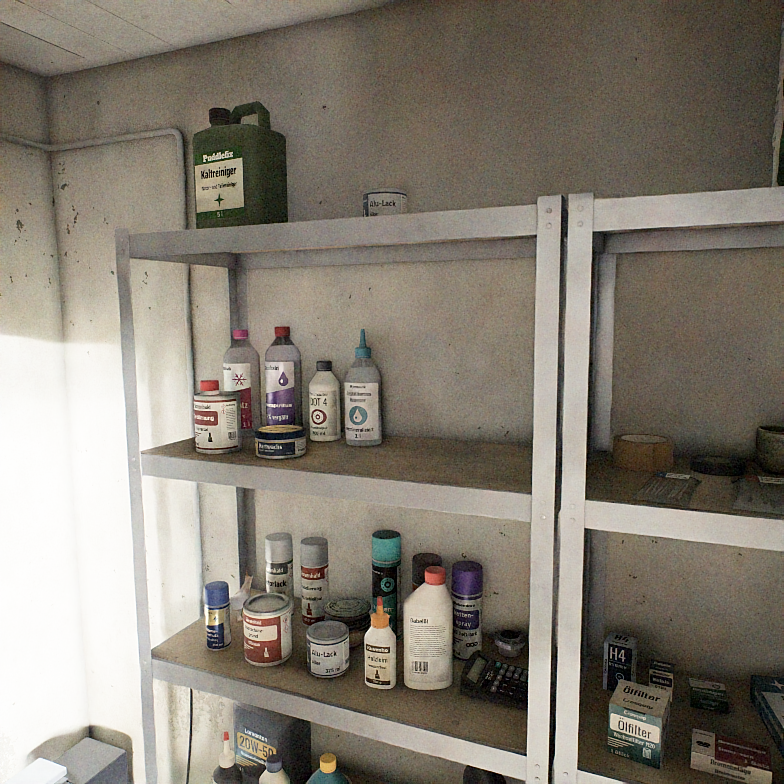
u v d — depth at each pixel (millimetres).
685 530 944
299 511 1669
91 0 1399
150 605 1914
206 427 1339
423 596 1255
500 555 1467
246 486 1248
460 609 1360
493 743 1113
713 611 1302
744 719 1173
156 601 1903
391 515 1565
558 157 1323
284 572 1552
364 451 1356
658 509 955
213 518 1784
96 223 1832
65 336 1929
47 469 1904
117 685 2008
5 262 1759
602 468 1192
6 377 1776
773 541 900
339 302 1557
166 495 1842
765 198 858
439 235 1040
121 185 1781
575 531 1004
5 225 1755
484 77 1363
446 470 1186
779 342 1205
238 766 1633
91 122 1798
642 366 1304
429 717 1186
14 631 1829
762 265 1202
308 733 1610
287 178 1575
